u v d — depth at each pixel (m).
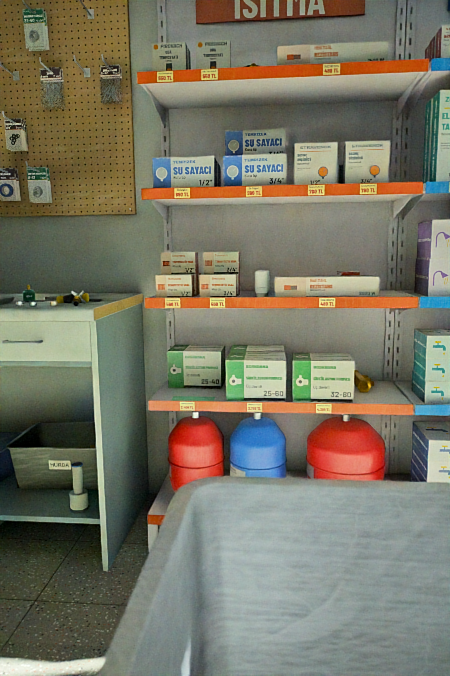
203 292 1.761
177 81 1.642
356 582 0.368
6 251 2.181
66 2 1.981
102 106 2.028
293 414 2.137
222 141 1.997
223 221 2.043
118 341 1.829
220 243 2.058
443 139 1.616
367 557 0.365
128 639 0.220
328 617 0.373
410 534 0.360
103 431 1.674
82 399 2.250
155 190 1.700
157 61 1.710
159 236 2.111
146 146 2.061
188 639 0.326
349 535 0.364
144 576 0.262
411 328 2.039
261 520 0.369
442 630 0.367
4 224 2.164
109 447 1.735
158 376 2.202
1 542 1.911
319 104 1.944
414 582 0.364
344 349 2.076
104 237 2.133
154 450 2.255
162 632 0.259
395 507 0.359
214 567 0.375
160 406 1.813
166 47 1.701
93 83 2.018
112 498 1.769
